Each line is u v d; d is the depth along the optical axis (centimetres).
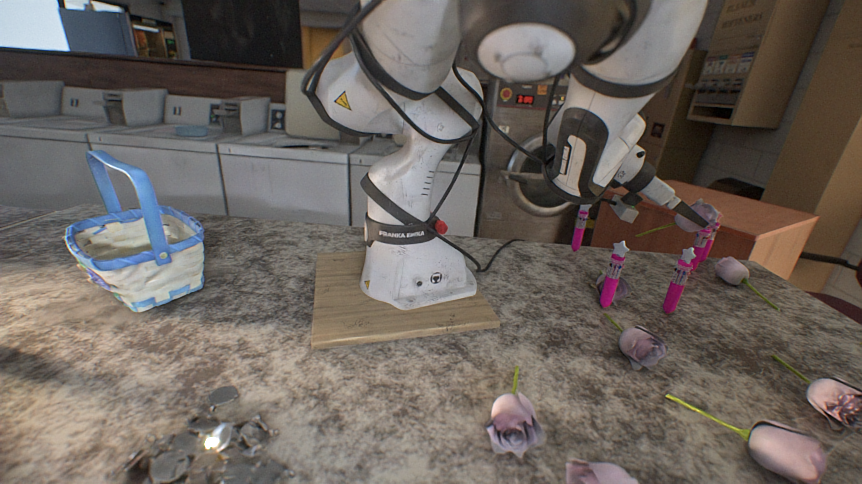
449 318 60.1
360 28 599.5
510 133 184.2
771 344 62.5
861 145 175.1
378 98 46.7
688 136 304.8
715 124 301.1
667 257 94.4
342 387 47.0
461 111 54.3
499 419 38.7
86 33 457.5
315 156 187.7
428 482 36.6
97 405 42.0
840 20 183.5
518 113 180.4
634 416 46.1
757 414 47.9
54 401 42.1
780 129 240.3
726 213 139.1
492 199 197.7
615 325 62.4
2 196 205.7
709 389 51.5
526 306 68.0
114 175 197.5
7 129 190.7
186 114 238.2
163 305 60.3
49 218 89.2
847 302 172.7
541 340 58.9
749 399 50.2
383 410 44.2
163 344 51.9
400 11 30.9
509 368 52.5
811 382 51.3
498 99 178.2
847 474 40.8
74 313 56.8
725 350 60.0
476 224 219.2
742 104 237.3
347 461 38.0
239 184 195.7
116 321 55.8
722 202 154.8
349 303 62.0
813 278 202.2
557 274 81.0
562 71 27.6
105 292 62.5
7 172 200.0
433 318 59.8
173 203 201.9
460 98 53.6
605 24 24.7
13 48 235.8
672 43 31.2
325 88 51.2
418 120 53.9
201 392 44.7
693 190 172.6
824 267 199.4
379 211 59.3
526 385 49.7
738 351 60.0
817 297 174.5
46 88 231.7
